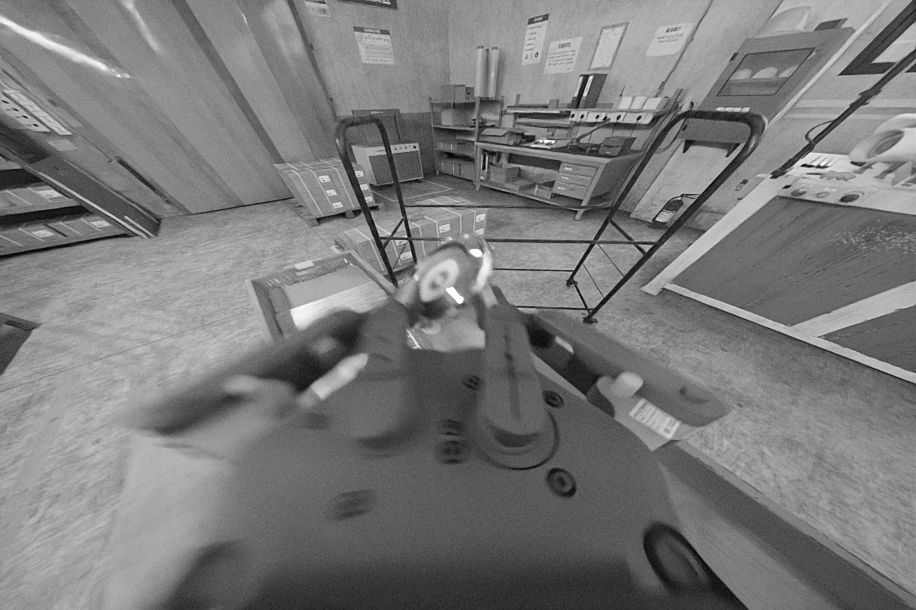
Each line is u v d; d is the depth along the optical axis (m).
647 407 0.059
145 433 0.268
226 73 2.562
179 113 2.571
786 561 0.188
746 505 0.187
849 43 1.480
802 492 0.872
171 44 2.270
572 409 0.052
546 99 2.966
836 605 0.171
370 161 3.515
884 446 0.982
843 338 1.185
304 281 0.939
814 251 1.091
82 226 2.448
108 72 2.196
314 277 0.975
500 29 2.889
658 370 0.063
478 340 0.365
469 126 3.562
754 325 1.507
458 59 3.509
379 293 0.850
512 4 2.661
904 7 1.356
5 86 2.001
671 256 2.172
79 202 2.303
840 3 1.393
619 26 2.175
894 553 0.754
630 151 2.498
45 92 2.080
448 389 0.056
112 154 2.547
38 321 1.632
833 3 1.407
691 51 1.971
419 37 3.252
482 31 3.049
